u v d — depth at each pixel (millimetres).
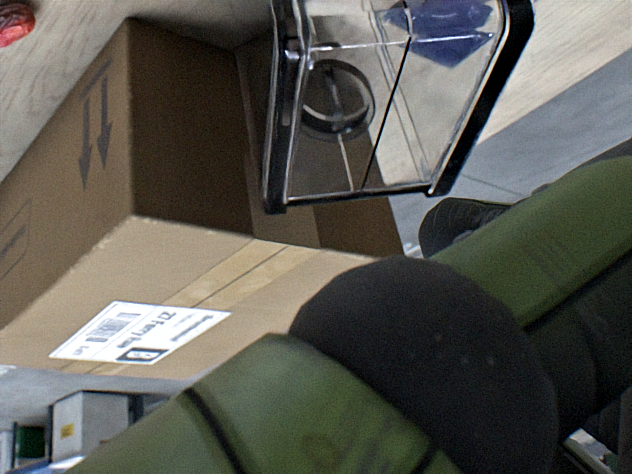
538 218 54
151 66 410
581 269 50
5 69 459
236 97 433
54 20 427
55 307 421
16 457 5058
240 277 406
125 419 4501
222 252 376
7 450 5206
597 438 89
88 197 389
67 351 492
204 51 445
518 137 2361
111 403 4514
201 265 387
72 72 467
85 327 453
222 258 382
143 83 397
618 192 55
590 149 2493
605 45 499
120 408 4531
